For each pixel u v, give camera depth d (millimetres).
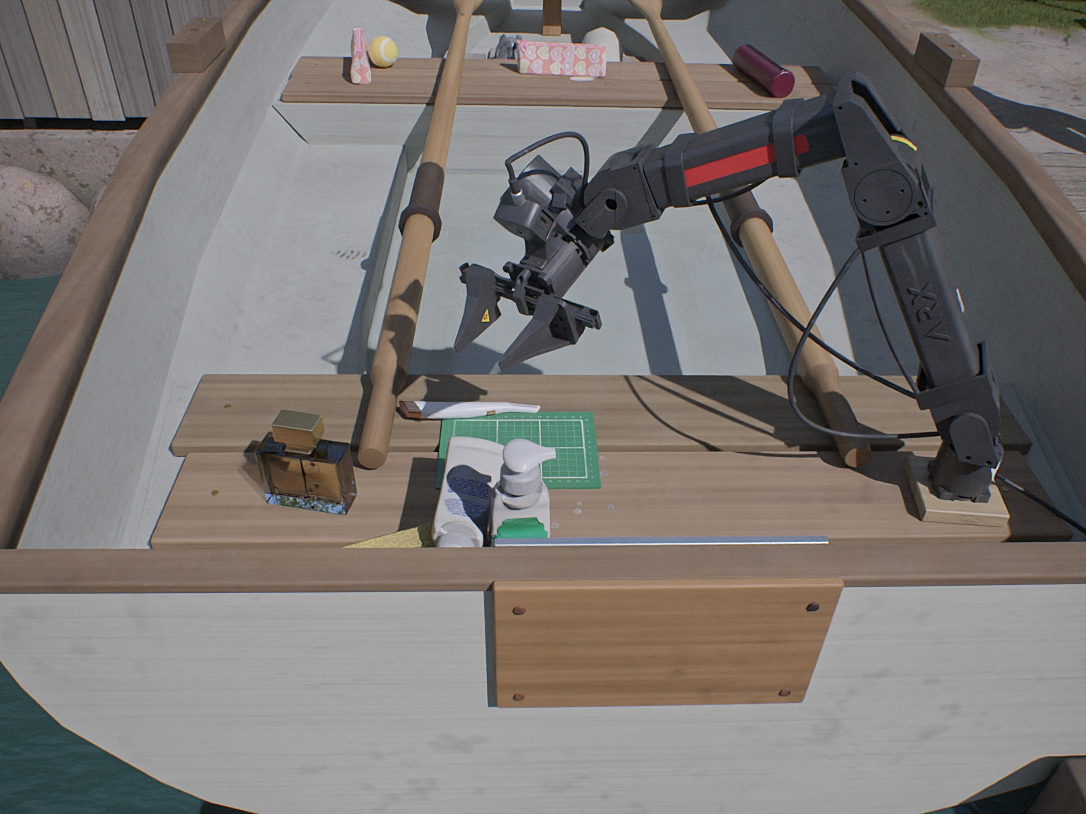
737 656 703
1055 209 1195
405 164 1981
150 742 769
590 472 993
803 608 669
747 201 1448
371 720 759
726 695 736
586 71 2040
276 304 1454
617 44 2477
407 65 2075
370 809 854
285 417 885
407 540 849
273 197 1710
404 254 1284
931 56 1631
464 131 1968
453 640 694
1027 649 732
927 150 1644
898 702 773
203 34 1526
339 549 668
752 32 2598
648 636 683
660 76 2068
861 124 745
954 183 1526
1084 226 1156
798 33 2381
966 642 722
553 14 2847
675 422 1072
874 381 1151
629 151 893
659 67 2120
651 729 784
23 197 2989
